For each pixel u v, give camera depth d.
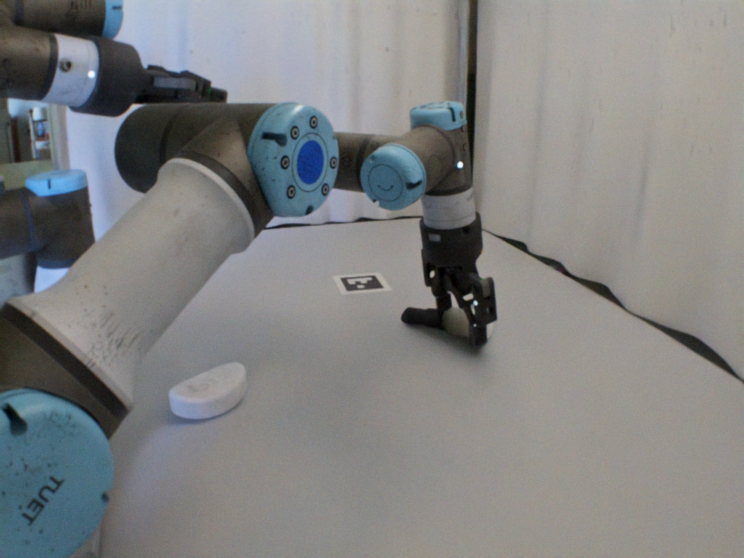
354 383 0.604
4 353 0.211
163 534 0.381
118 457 0.464
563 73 0.907
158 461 0.464
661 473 0.445
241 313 0.774
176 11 0.990
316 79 1.125
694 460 0.457
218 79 1.071
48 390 0.214
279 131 0.310
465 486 0.446
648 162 0.729
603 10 0.768
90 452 0.222
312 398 0.574
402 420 0.539
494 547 0.379
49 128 0.944
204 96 0.517
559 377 0.615
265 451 0.487
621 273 0.830
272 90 1.118
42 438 0.198
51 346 0.220
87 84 0.418
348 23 1.098
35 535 0.198
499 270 0.961
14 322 0.222
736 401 0.546
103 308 0.249
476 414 0.548
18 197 0.612
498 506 0.421
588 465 0.465
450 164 0.555
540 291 0.869
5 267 1.179
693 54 0.614
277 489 0.440
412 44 1.168
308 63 1.109
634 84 0.759
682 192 0.679
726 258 0.639
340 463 0.475
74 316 0.237
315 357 0.658
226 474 0.454
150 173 0.370
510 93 1.060
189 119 0.348
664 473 0.444
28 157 6.754
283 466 0.468
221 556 0.366
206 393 0.529
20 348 0.214
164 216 0.283
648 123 0.725
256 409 0.551
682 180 0.676
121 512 0.398
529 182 1.079
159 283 0.272
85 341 0.233
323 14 1.089
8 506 0.185
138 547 0.365
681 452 0.471
